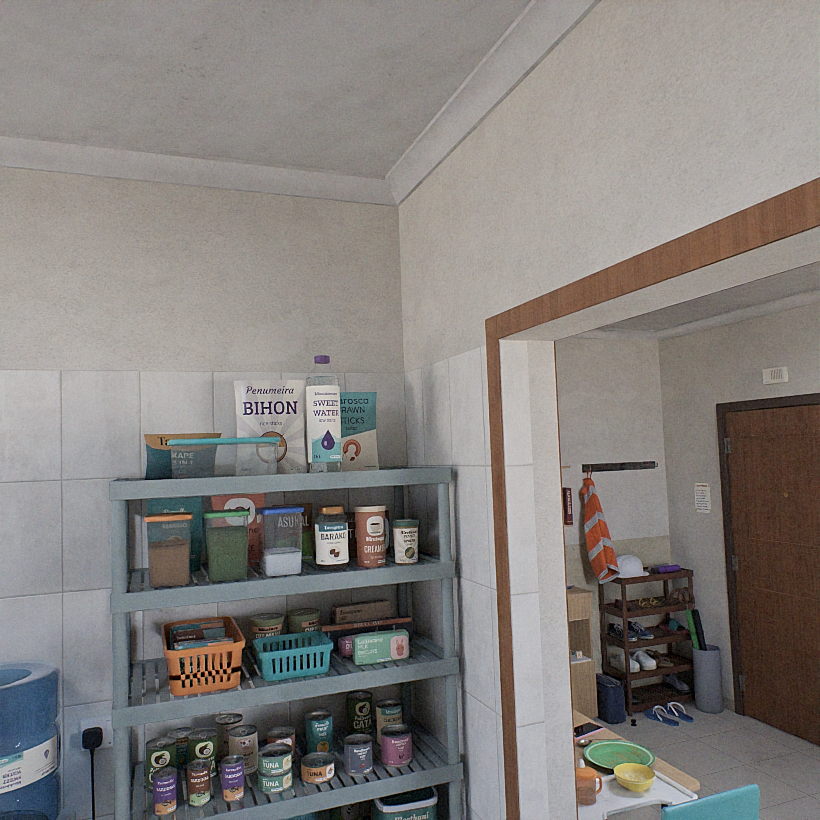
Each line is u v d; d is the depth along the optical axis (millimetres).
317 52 1523
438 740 1961
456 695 1828
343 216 2221
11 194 1885
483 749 1759
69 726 1848
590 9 1297
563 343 5102
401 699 2150
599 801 2095
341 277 2204
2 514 1826
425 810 1809
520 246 1556
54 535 1866
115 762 1532
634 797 2111
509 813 1623
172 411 1995
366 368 2213
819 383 4127
